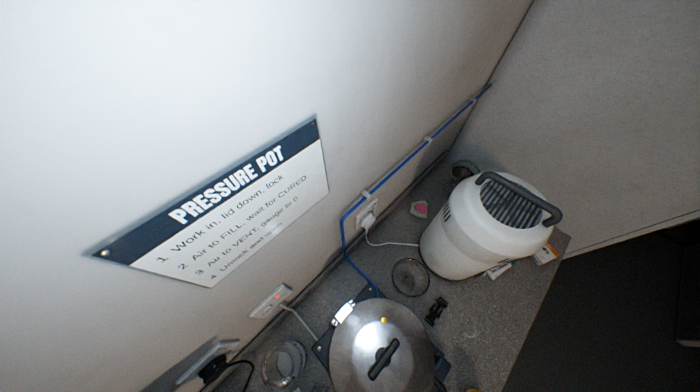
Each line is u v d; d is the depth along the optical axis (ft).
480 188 1.491
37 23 0.277
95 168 0.405
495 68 2.188
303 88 0.636
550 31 1.761
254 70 0.505
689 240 5.554
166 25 0.359
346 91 0.780
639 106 1.674
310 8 0.511
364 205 1.795
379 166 1.491
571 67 1.802
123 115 0.389
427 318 2.037
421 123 1.578
